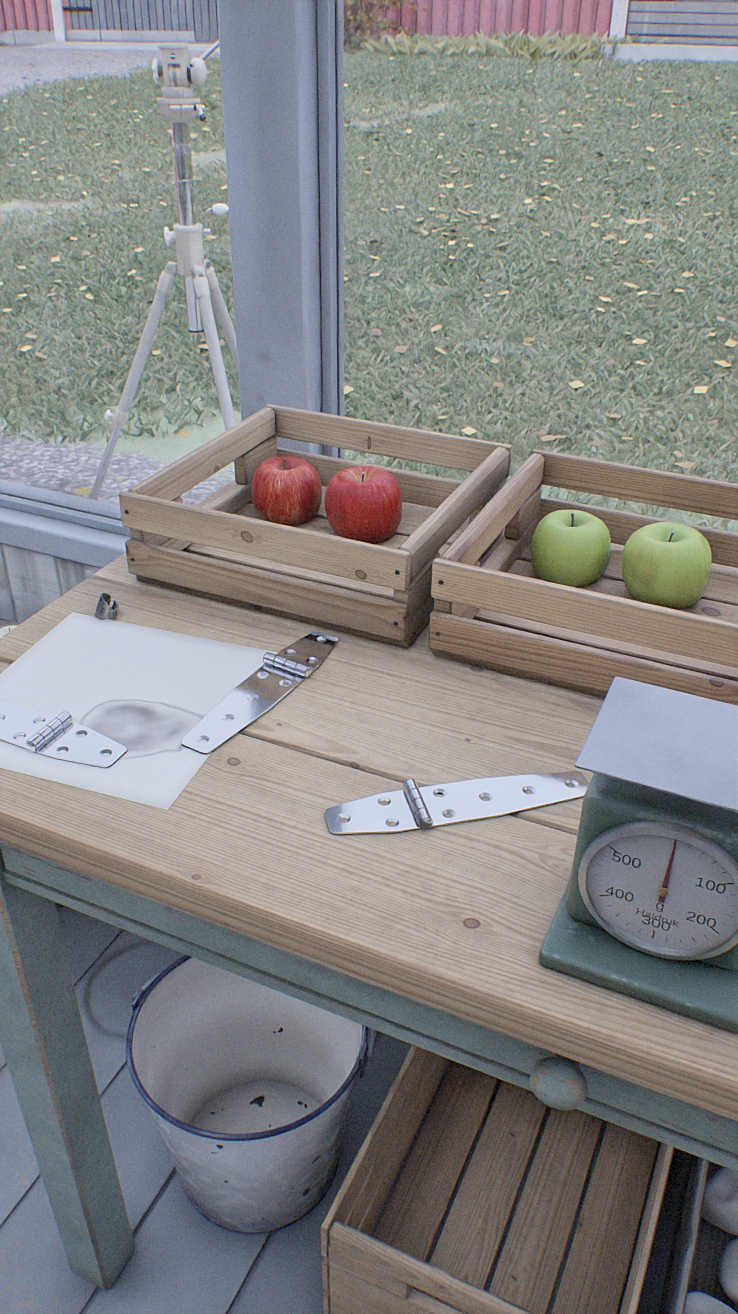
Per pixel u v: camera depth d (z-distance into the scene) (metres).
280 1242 1.162
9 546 1.428
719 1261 1.119
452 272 4.637
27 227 5.539
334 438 1.039
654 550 0.844
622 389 3.601
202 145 6.813
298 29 0.914
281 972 0.678
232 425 2.396
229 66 0.957
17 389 3.630
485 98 7.551
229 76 0.962
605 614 0.722
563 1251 1.149
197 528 0.844
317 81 0.961
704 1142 0.589
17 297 4.627
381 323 4.175
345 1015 0.673
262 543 0.823
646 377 3.696
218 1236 1.167
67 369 3.803
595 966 0.538
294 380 1.097
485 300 4.350
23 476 3.047
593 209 5.284
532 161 6.134
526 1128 1.277
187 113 2.168
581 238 4.918
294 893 0.597
